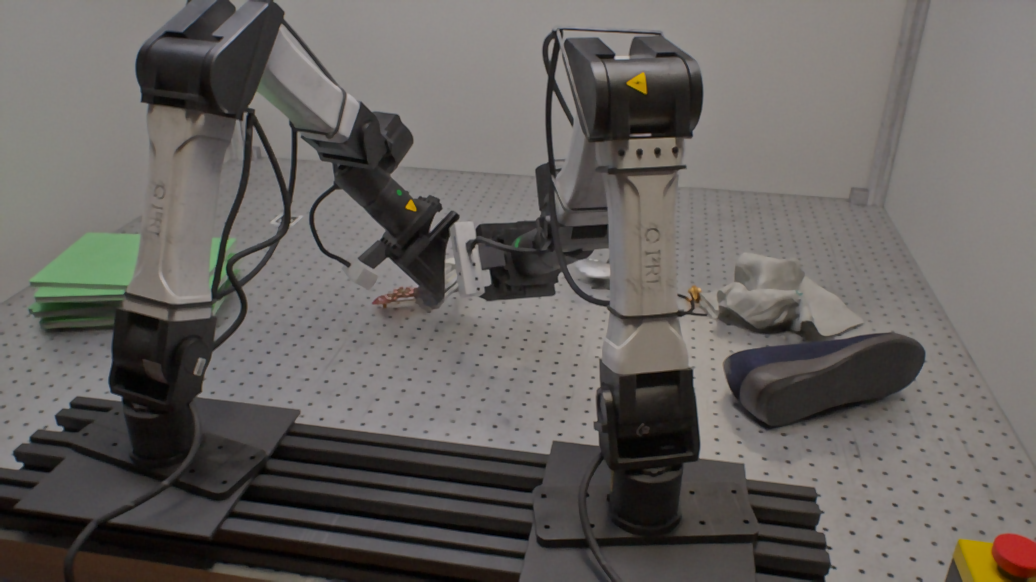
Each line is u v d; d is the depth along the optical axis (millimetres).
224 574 750
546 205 941
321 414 968
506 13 1587
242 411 894
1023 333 953
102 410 911
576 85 701
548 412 977
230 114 764
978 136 1144
